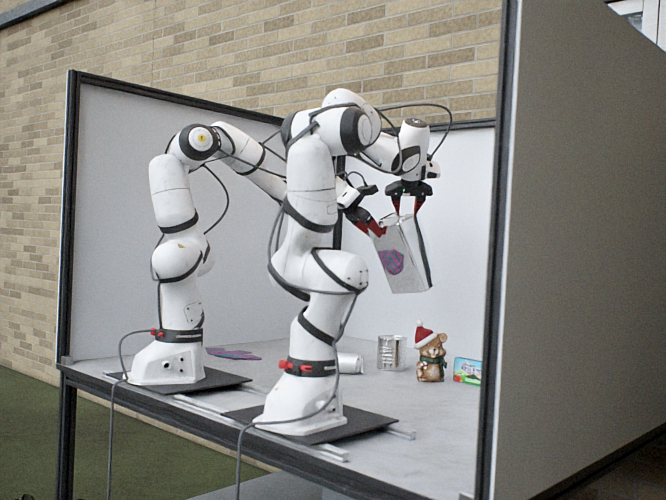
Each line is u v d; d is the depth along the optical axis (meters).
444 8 2.819
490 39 2.672
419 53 2.901
